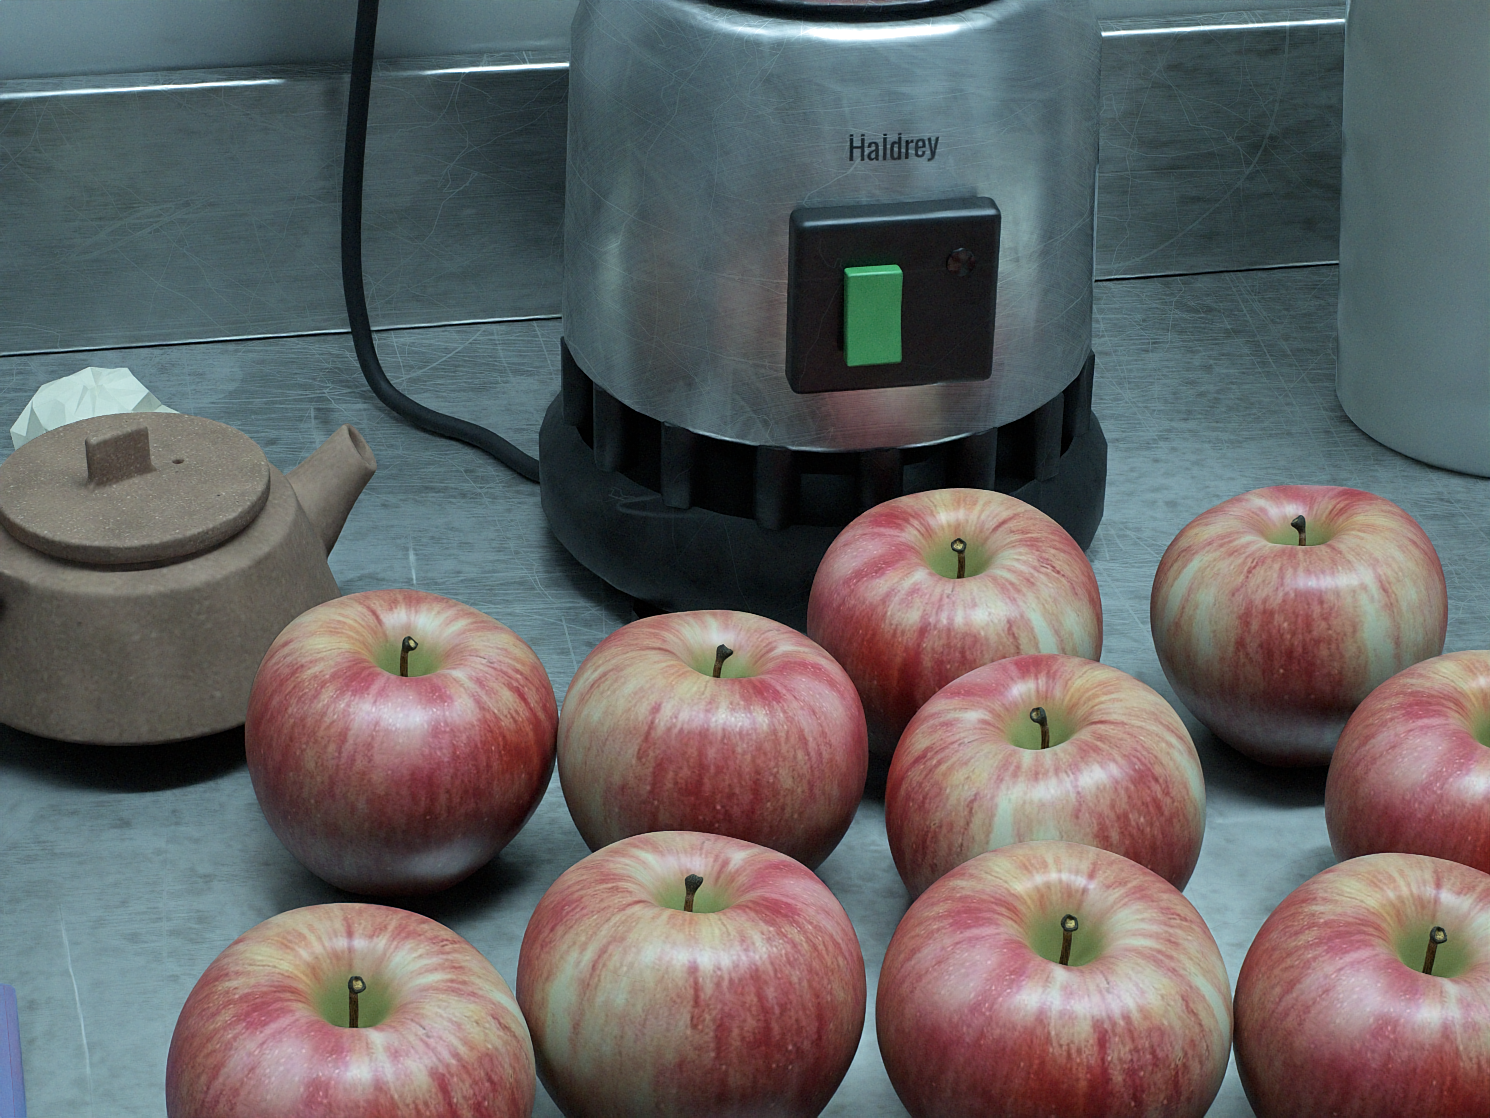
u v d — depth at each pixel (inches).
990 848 31.79
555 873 34.93
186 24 43.86
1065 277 37.85
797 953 29.43
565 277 39.20
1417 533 36.00
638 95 36.27
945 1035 29.18
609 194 37.25
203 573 35.57
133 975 33.31
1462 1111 28.77
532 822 35.73
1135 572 40.53
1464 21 39.31
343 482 38.07
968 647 34.65
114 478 36.33
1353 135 41.94
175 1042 28.82
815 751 32.83
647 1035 29.05
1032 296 37.38
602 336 38.19
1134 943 29.54
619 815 32.98
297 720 32.92
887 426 37.19
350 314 43.66
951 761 32.29
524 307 46.17
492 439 42.77
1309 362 45.54
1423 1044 28.73
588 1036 29.28
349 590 39.91
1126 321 46.57
